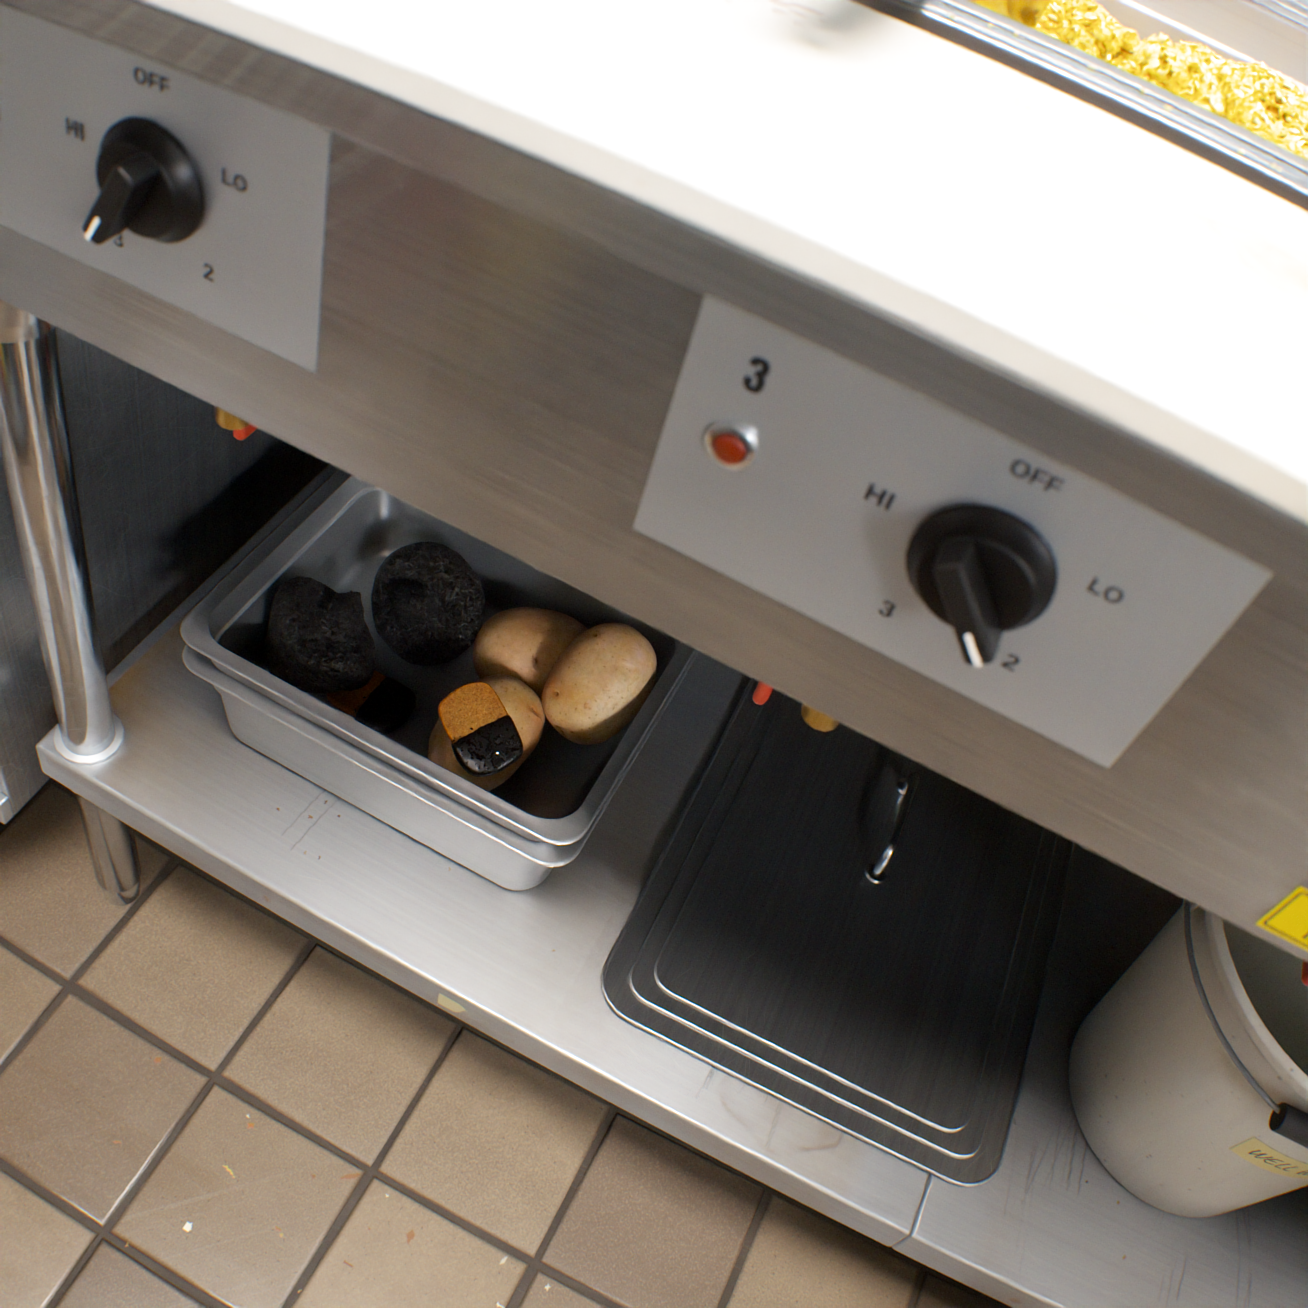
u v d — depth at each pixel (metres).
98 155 0.439
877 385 0.382
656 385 0.420
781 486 0.424
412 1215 0.979
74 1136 0.953
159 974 1.061
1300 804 0.415
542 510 0.482
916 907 0.977
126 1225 0.918
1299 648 0.377
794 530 0.434
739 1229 1.031
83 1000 1.029
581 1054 0.847
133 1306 0.881
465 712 0.875
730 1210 1.041
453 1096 1.053
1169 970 0.789
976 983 0.942
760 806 1.007
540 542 0.494
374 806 0.907
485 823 0.835
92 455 0.853
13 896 1.071
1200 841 0.447
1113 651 0.408
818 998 0.904
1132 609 0.394
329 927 0.873
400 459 0.497
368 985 1.102
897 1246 0.832
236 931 1.105
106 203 0.430
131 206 0.438
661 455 0.438
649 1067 0.851
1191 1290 0.821
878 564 0.428
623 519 0.467
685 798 1.009
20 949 1.044
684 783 1.018
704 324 0.395
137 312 0.507
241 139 0.422
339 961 1.110
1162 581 0.383
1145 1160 0.828
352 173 0.414
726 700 1.087
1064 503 0.380
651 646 0.928
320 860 0.897
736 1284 1.001
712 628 0.485
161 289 0.490
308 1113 1.014
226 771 0.926
